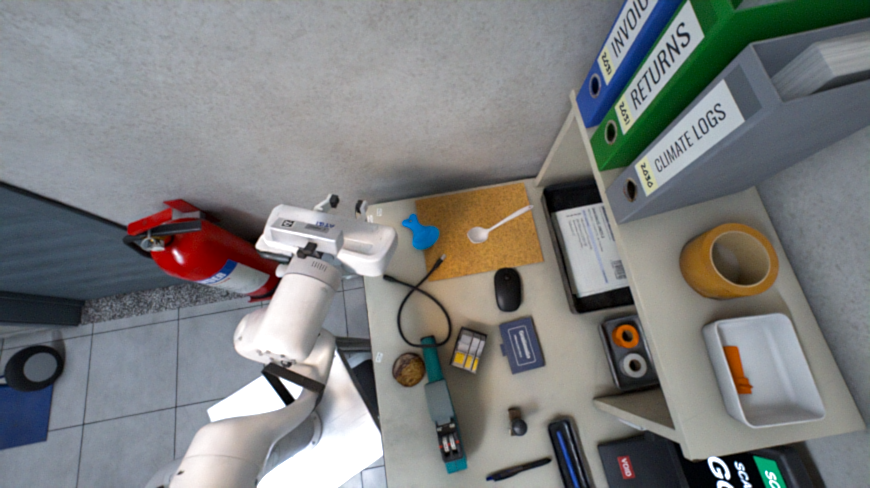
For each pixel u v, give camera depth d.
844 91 0.274
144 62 0.460
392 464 0.740
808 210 0.481
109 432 1.594
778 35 0.329
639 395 0.720
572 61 0.590
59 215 0.751
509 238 0.864
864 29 0.295
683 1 0.338
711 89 0.321
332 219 0.544
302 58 0.493
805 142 0.378
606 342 0.797
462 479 0.731
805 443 0.545
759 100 0.281
